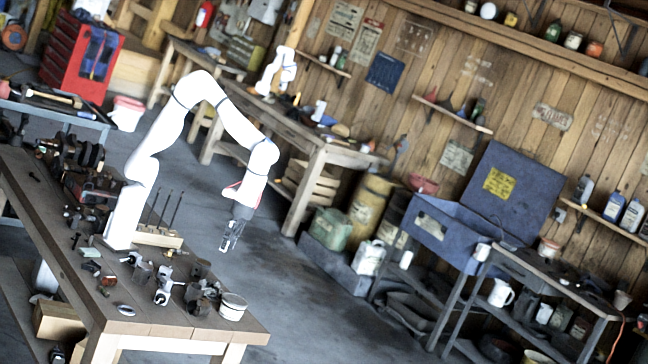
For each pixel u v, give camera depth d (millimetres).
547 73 5956
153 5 11143
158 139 2718
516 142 6069
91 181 3207
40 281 3477
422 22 7059
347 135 7340
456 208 6213
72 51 7766
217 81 9480
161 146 2740
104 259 2767
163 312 2555
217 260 5647
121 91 9859
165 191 6717
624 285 4980
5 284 3411
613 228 5093
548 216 5738
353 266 6136
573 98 5743
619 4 5137
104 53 7824
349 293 6082
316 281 6050
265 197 7821
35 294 3439
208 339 2585
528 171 5849
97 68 7855
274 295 5437
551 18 6007
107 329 2362
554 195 5636
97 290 2513
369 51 7523
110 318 2369
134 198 2854
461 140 6489
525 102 6068
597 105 5581
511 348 5524
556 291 5093
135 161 2801
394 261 6264
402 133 7012
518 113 6101
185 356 4112
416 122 6906
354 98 7575
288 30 8287
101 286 2552
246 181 2577
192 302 2635
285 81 7885
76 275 2564
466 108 6506
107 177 3469
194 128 8709
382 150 7165
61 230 2854
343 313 5623
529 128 5998
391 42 7321
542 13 6082
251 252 6100
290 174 7241
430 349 5544
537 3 6134
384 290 6230
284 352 4633
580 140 5641
